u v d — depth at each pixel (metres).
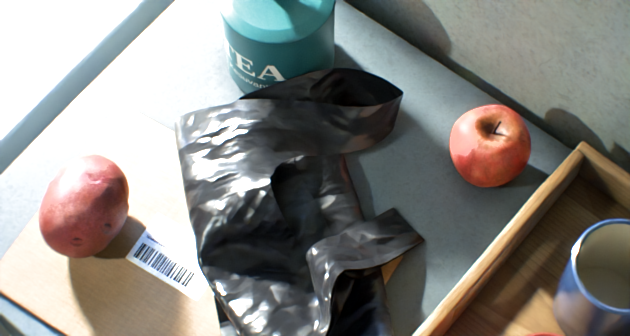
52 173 1.038
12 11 1.144
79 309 0.975
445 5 1.048
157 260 0.996
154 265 0.994
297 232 1.002
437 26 1.084
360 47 1.099
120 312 0.974
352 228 1.000
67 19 1.139
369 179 1.036
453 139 0.993
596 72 0.969
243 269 0.979
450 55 1.108
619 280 0.975
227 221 0.969
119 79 1.083
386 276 0.990
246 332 0.939
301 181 1.019
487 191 1.031
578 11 0.923
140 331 0.967
